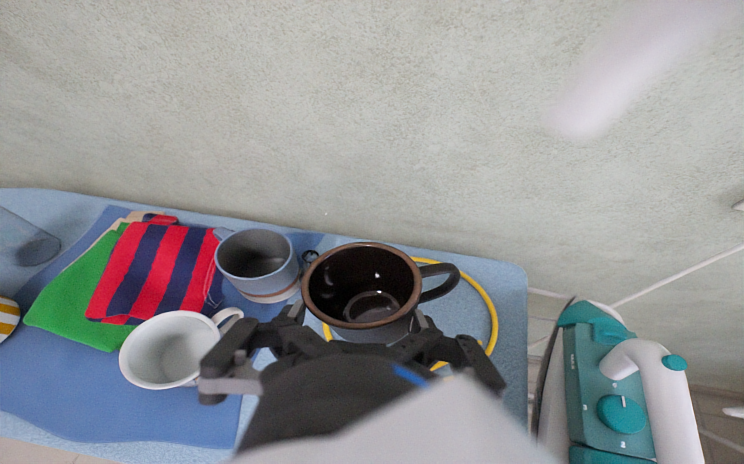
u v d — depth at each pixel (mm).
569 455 356
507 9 246
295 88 342
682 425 278
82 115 439
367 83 322
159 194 598
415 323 239
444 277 491
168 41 319
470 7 249
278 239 430
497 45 270
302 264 494
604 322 409
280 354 206
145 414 377
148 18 302
